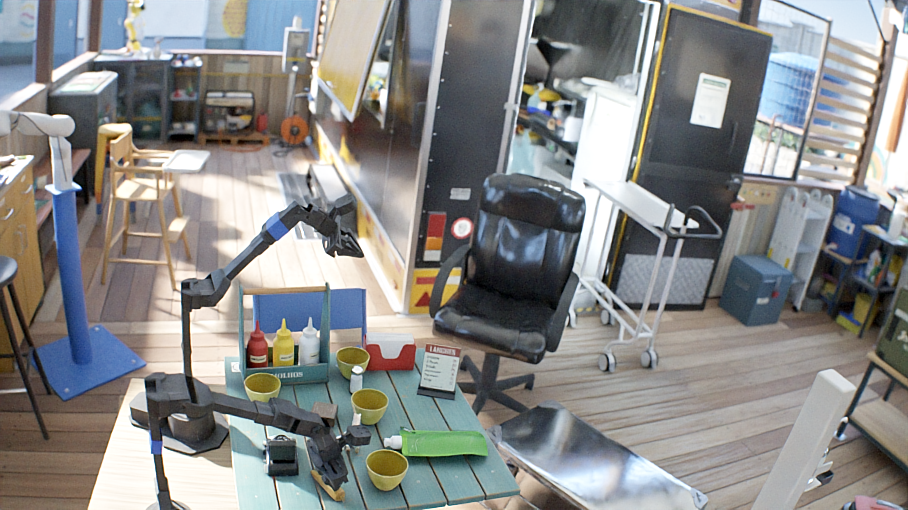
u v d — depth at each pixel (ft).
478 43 10.871
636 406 10.722
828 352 13.591
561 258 9.732
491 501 7.916
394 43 13.163
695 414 10.664
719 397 11.273
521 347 8.779
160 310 11.245
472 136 11.587
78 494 6.715
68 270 8.469
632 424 10.206
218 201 16.956
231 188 18.085
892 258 14.396
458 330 8.955
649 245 13.688
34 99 13.261
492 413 10.047
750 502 8.550
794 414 10.932
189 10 34.218
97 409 8.309
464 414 5.940
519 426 7.957
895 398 11.804
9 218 8.410
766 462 9.484
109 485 4.434
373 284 13.696
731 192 13.591
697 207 10.339
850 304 16.507
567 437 7.858
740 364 12.570
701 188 13.378
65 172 7.953
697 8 12.027
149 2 33.072
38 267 10.156
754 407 11.052
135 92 21.717
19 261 8.967
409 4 12.183
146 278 12.280
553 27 20.038
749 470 9.263
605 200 13.935
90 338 9.852
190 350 4.944
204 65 22.483
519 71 11.349
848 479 9.099
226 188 18.028
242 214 16.320
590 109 14.379
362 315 7.679
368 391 5.705
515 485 5.101
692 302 14.611
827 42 13.781
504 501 7.729
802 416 4.823
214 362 10.075
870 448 9.980
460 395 6.221
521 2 10.797
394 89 13.121
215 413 5.563
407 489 4.884
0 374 8.375
